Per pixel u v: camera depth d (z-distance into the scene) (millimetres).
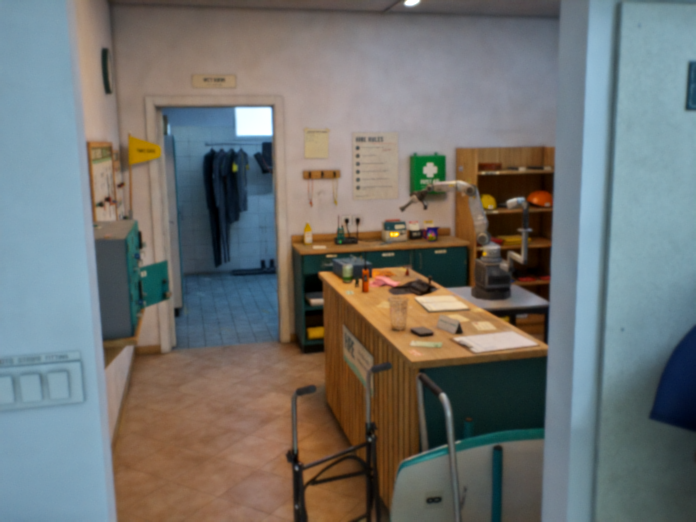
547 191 6328
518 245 6004
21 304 1303
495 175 6283
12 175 1262
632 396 1659
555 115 6341
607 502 1694
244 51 5576
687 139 1578
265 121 9288
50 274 1306
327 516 3254
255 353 5769
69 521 1394
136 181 5539
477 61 6071
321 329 5774
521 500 2518
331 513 3279
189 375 5249
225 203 8889
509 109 6220
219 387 4983
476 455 2377
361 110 5891
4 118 1243
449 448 2284
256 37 5581
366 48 5814
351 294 3844
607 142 1549
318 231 5975
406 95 5966
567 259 1626
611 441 1666
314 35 5691
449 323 3078
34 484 1364
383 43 5842
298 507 2495
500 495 2381
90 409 1367
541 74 6240
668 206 1595
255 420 4385
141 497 3453
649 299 1625
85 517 1400
